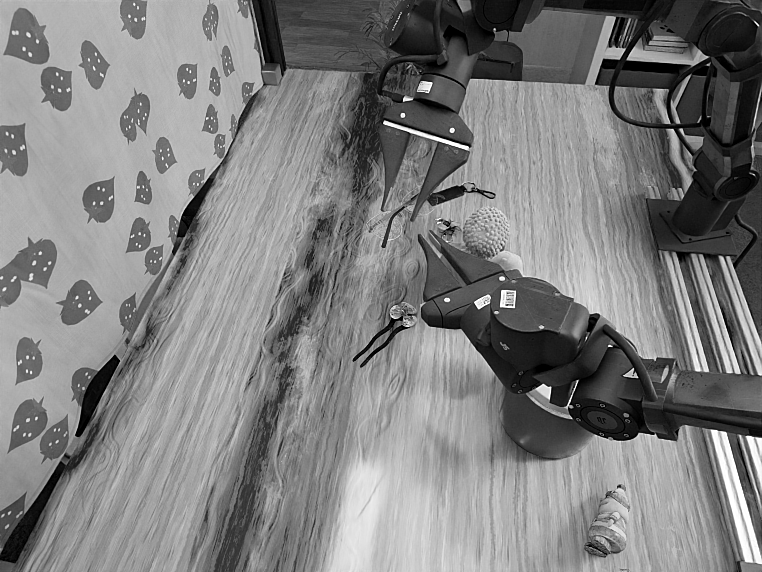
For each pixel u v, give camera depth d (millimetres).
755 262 1899
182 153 964
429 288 538
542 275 889
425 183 631
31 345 655
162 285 893
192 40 931
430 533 640
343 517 653
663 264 889
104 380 1451
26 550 637
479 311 490
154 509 664
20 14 572
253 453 707
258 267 913
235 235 963
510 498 663
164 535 645
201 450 711
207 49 996
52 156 647
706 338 804
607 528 596
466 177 1051
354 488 675
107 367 1456
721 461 666
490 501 661
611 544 599
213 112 1037
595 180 1037
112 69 753
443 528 643
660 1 573
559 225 962
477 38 591
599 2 575
